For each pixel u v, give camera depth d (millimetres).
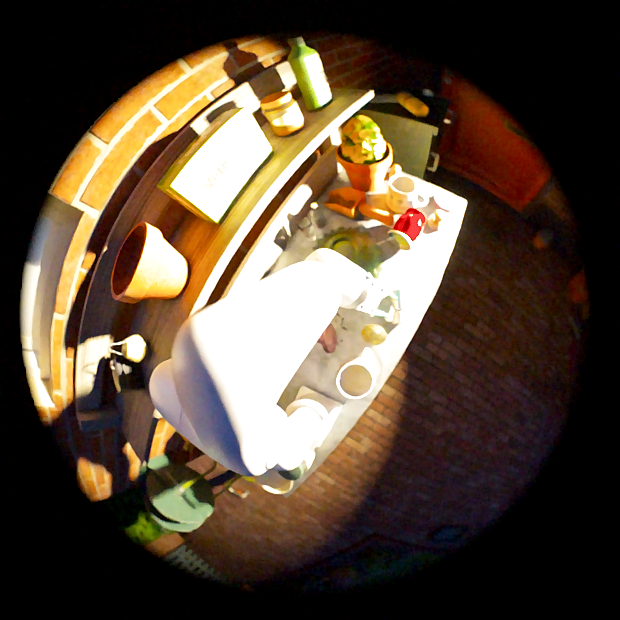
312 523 1172
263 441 127
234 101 241
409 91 451
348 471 1211
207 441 107
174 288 287
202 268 308
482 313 1113
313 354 567
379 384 502
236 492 1400
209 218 295
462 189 1239
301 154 297
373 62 364
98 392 298
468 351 1114
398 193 472
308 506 1223
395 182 508
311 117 312
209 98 212
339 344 550
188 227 344
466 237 1214
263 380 100
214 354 89
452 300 1204
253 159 285
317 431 416
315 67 197
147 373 322
